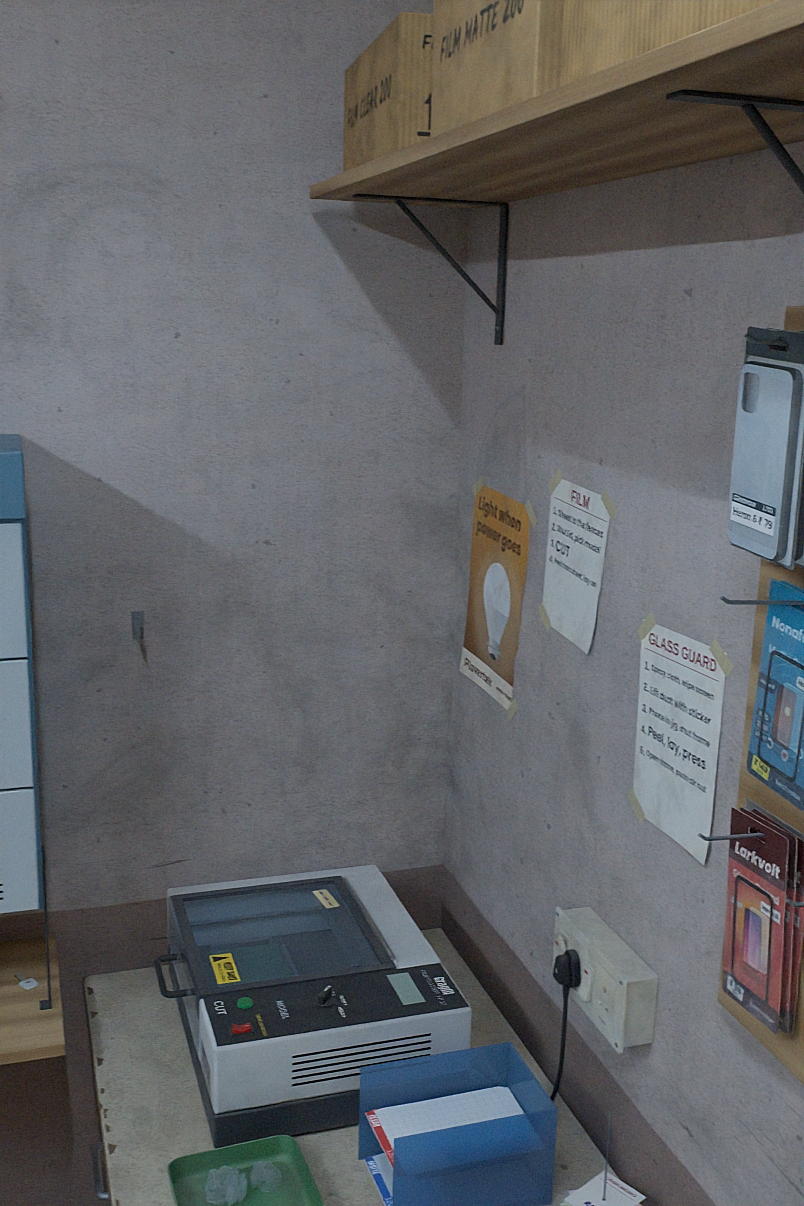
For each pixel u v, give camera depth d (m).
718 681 1.235
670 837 1.343
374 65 1.453
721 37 0.730
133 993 1.845
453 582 1.962
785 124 0.980
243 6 1.664
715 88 0.840
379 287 1.813
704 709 1.261
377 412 1.857
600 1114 1.543
